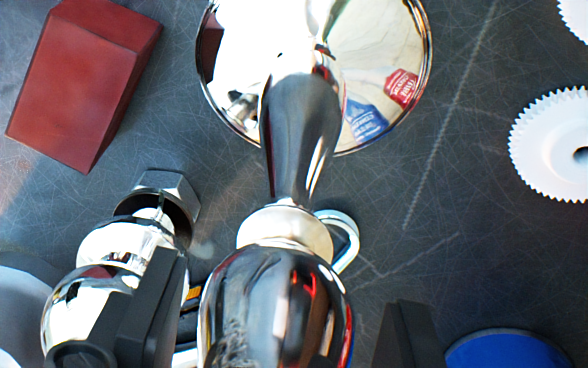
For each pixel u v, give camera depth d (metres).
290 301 0.153
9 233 0.464
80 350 0.123
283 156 0.236
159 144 0.407
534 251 0.363
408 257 0.385
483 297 0.380
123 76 0.341
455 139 0.354
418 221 0.376
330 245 0.196
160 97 0.396
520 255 0.366
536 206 0.354
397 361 0.128
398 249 0.385
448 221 0.371
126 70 0.340
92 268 0.308
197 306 0.419
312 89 0.273
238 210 0.406
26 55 0.412
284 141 0.244
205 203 0.411
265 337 0.145
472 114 0.348
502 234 0.365
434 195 0.368
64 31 0.342
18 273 0.451
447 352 0.395
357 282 0.400
